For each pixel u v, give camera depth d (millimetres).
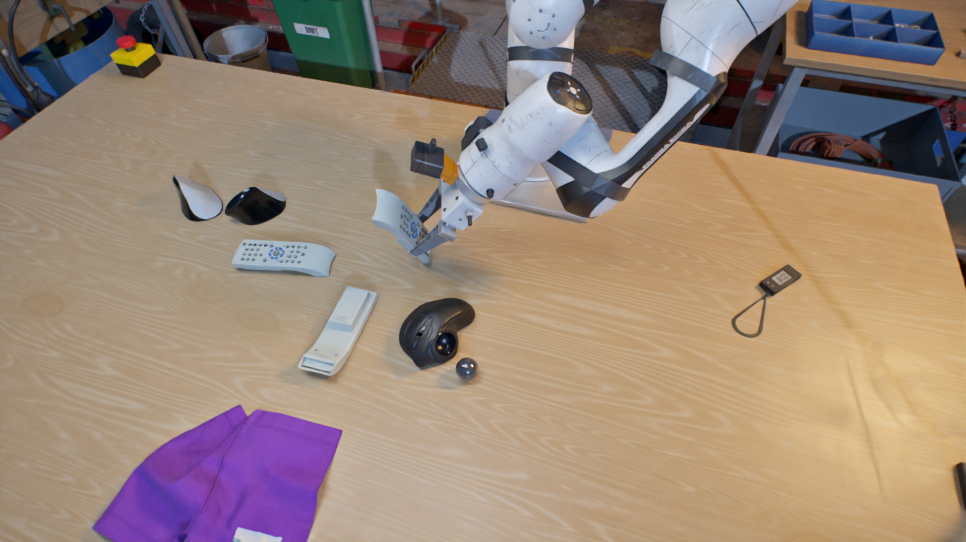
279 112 1212
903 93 2540
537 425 729
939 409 724
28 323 866
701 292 859
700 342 801
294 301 875
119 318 866
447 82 2809
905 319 814
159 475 674
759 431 713
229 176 1078
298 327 843
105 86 1306
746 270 884
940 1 1556
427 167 722
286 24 2499
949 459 682
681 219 961
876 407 729
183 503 651
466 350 806
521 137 669
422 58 2938
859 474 674
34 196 1060
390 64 3300
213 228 987
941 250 896
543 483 681
